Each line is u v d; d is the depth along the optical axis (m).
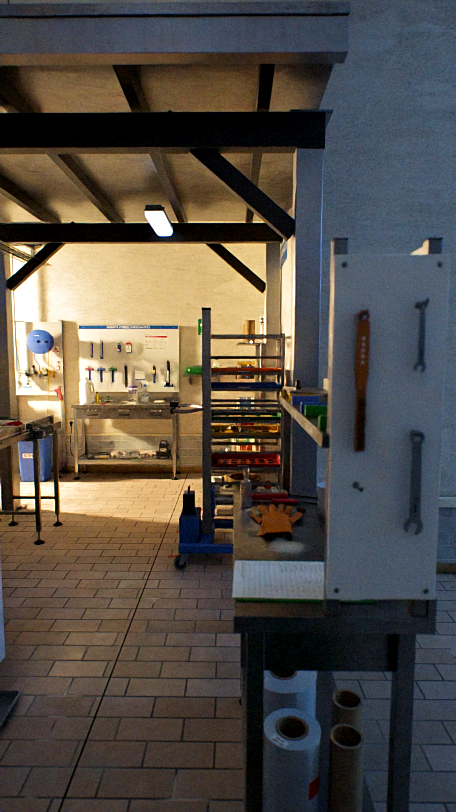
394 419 1.040
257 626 1.102
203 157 2.449
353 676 2.309
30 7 1.893
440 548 3.369
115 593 3.104
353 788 1.346
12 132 2.401
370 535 1.066
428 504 1.057
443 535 3.359
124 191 3.901
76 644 2.560
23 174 3.532
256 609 1.127
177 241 4.430
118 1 1.897
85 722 2.020
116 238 4.434
